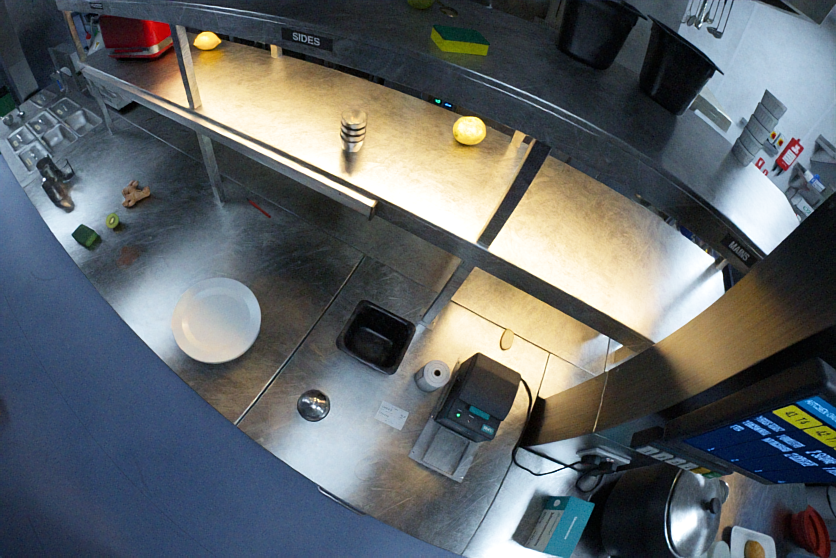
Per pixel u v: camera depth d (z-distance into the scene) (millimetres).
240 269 1082
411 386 822
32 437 1281
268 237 1166
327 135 847
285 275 1067
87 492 1139
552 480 574
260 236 1169
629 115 375
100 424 1416
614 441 404
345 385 835
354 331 917
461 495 605
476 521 546
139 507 1138
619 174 353
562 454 566
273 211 1242
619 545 290
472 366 728
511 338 878
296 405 801
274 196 1291
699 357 252
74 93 1955
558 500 497
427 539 535
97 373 1611
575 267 569
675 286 497
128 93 1086
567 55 505
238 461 1355
